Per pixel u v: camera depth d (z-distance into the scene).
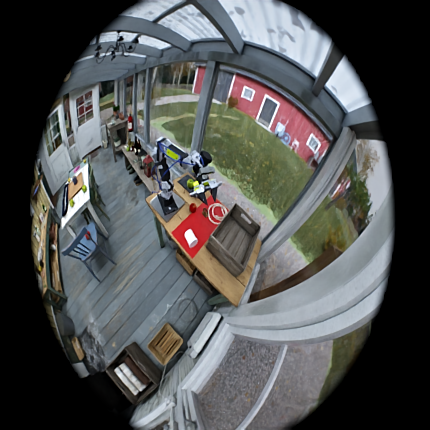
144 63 0.784
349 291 0.080
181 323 1.032
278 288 0.955
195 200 1.039
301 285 0.285
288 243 2.276
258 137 5.330
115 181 1.730
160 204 0.880
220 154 3.347
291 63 0.270
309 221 3.058
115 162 2.003
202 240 0.845
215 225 0.955
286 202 3.141
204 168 0.549
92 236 0.738
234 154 3.707
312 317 0.160
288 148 6.580
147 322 0.899
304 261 2.137
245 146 4.234
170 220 0.850
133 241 1.336
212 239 0.717
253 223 0.925
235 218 1.032
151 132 3.256
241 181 2.897
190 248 0.783
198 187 0.597
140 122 3.698
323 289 0.176
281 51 0.246
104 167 1.808
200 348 0.602
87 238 0.671
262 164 3.856
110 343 0.519
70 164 1.050
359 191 1.471
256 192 2.876
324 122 0.317
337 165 0.307
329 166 0.358
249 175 3.206
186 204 0.982
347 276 0.106
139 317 0.890
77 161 1.443
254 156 3.975
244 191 2.750
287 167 4.522
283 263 1.918
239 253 0.870
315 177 0.513
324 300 0.151
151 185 1.381
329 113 0.256
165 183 0.735
